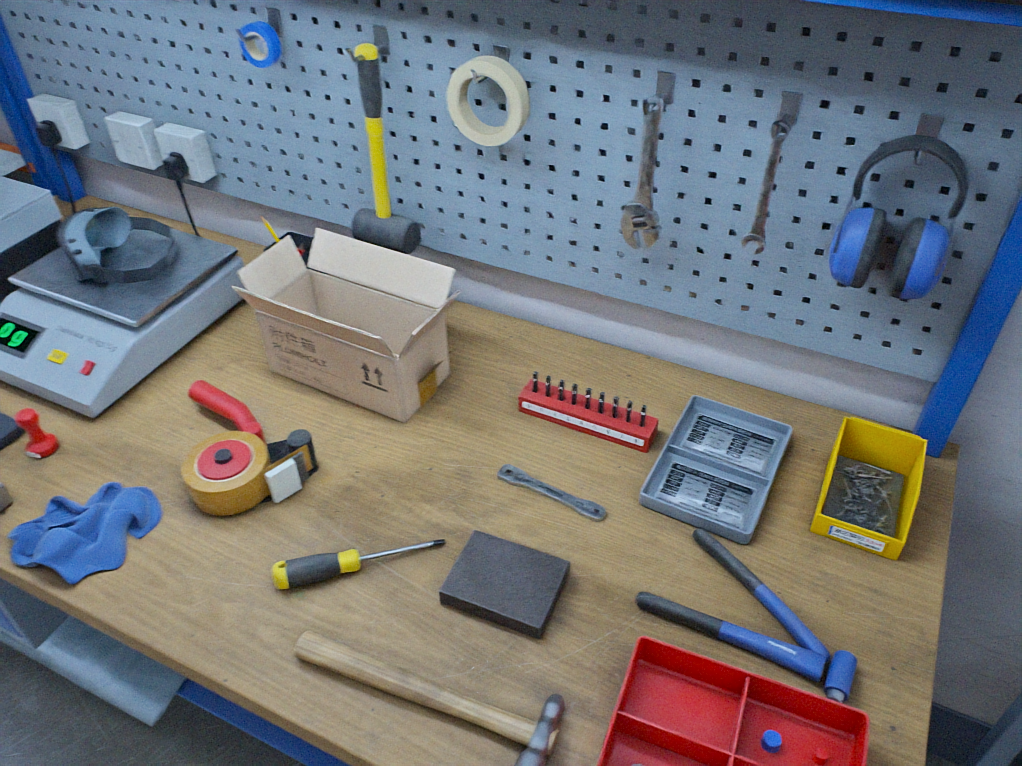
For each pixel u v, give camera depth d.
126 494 1.076
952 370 1.057
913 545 1.038
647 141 1.018
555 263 1.258
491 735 0.861
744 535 1.028
